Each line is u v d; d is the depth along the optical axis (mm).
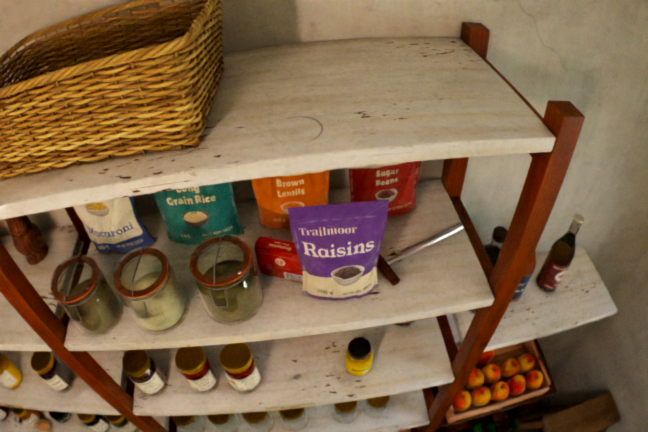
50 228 842
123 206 690
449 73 547
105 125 403
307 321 659
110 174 424
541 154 478
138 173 421
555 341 1664
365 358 868
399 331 993
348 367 906
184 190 698
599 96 767
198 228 748
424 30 652
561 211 1026
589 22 636
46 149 414
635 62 699
